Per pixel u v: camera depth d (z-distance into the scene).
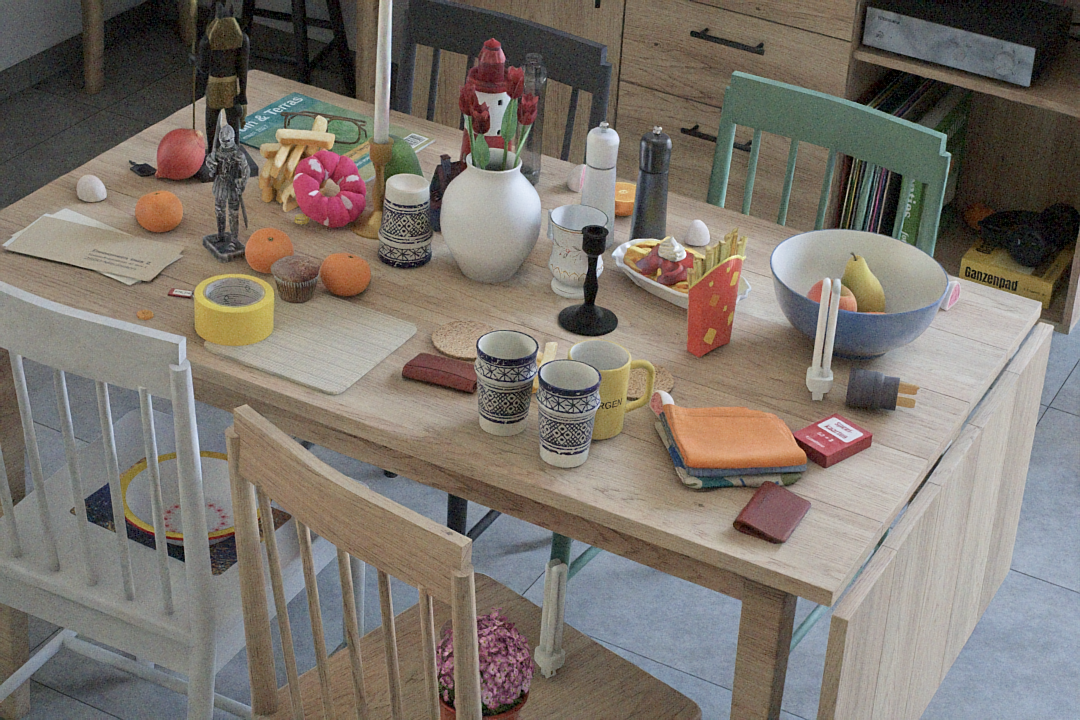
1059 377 4.753
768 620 2.765
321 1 5.813
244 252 3.248
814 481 2.848
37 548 3.133
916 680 3.088
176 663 3.038
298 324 3.088
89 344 2.807
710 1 4.758
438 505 4.163
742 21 4.739
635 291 3.254
